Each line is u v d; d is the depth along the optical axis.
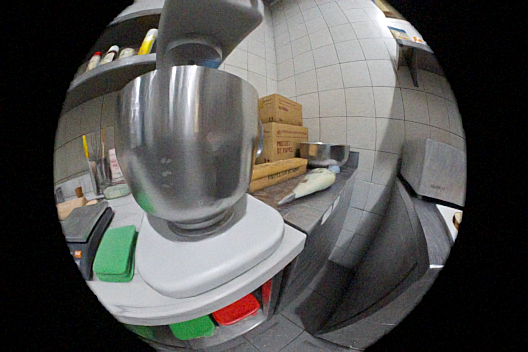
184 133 0.069
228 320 0.219
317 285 0.616
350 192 0.587
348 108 0.610
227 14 0.064
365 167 0.596
